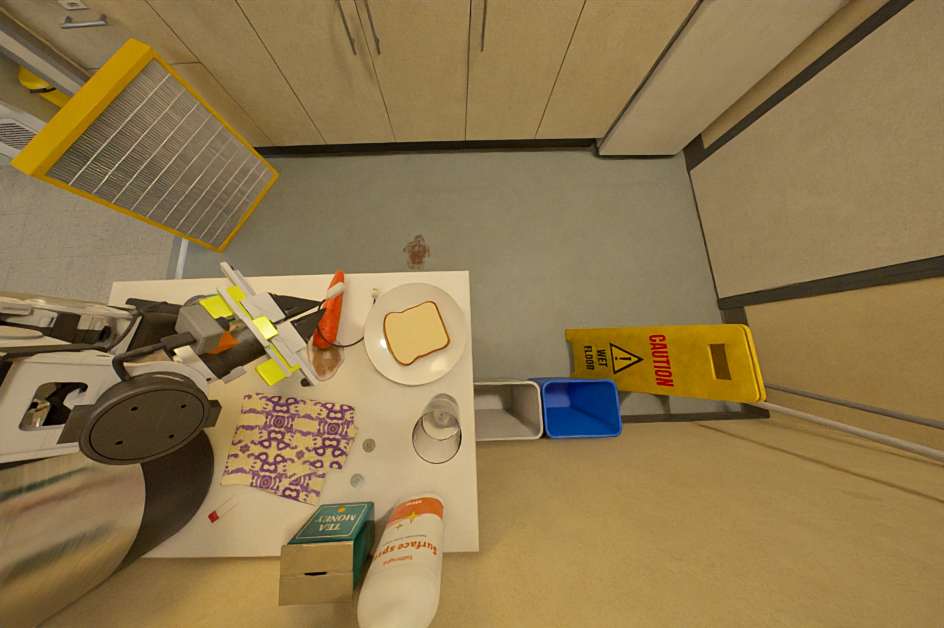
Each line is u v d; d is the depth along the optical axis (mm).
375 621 216
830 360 842
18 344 156
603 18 780
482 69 922
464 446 406
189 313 200
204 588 336
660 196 1310
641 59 897
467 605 308
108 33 767
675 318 1192
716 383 614
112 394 165
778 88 949
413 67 909
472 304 1204
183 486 351
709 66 883
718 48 827
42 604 231
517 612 298
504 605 307
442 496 393
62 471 258
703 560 361
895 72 681
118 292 454
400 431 411
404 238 1266
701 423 983
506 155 1354
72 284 1226
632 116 1080
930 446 656
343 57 869
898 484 526
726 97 998
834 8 720
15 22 714
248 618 297
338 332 440
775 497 500
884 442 517
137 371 188
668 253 1252
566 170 1338
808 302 892
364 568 365
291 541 312
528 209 1295
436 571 260
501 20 781
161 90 818
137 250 1258
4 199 1315
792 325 939
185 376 209
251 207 1280
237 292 283
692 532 416
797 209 905
